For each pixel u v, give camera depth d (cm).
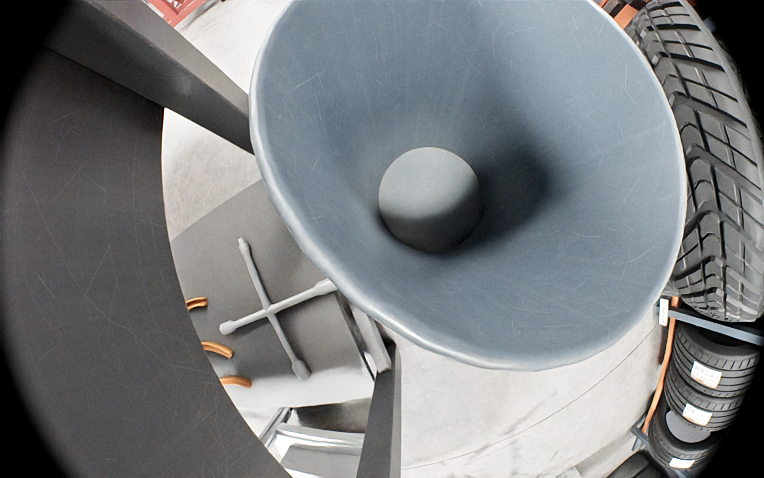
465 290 19.3
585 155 19.2
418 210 57.9
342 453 46.2
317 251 8.0
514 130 32.3
